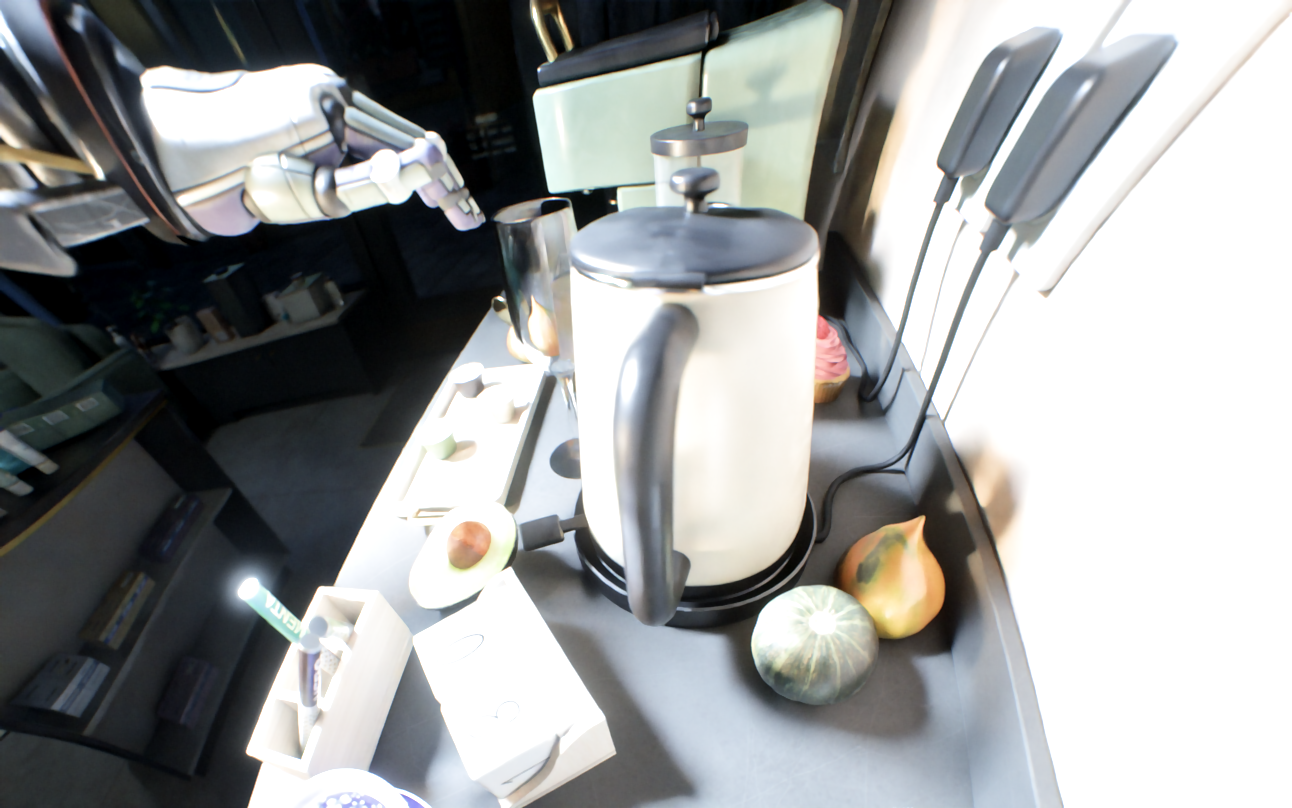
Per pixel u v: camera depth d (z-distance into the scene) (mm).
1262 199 151
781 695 305
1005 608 247
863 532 361
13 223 168
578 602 363
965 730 271
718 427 226
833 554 354
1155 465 161
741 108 360
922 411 333
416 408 2149
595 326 212
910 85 375
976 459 290
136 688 1259
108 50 187
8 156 186
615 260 183
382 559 415
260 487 2067
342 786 253
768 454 244
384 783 244
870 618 265
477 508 366
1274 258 145
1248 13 163
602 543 336
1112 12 206
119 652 1061
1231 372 146
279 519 1906
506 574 308
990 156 248
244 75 197
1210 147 166
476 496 428
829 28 325
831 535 363
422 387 2246
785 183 402
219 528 1559
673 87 356
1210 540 144
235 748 1365
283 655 1525
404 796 284
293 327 1970
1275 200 149
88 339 1927
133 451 1196
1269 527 134
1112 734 170
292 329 1957
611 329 206
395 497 436
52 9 181
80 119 185
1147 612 160
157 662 1336
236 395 2329
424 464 465
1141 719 160
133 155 192
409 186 206
